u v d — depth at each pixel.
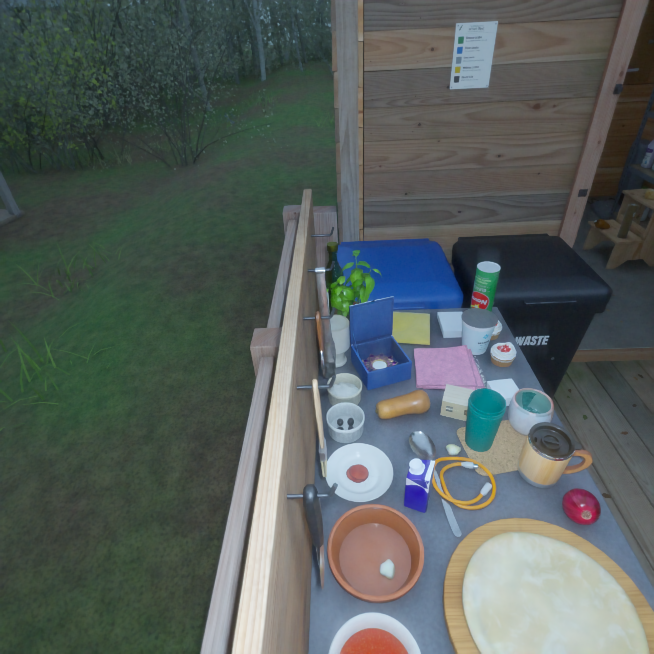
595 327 2.771
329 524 0.851
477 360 1.220
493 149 1.817
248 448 0.954
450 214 1.984
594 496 0.811
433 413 1.070
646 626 0.674
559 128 1.768
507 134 1.781
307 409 0.814
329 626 0.710
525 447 0.879
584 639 0.662
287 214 1.983
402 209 1.972
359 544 0.809
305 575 0.675
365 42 1.600
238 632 0.343
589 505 0.792
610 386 2.349
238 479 0.891
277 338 1.214
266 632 0.357
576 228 1.989
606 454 2.003
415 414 1.070
